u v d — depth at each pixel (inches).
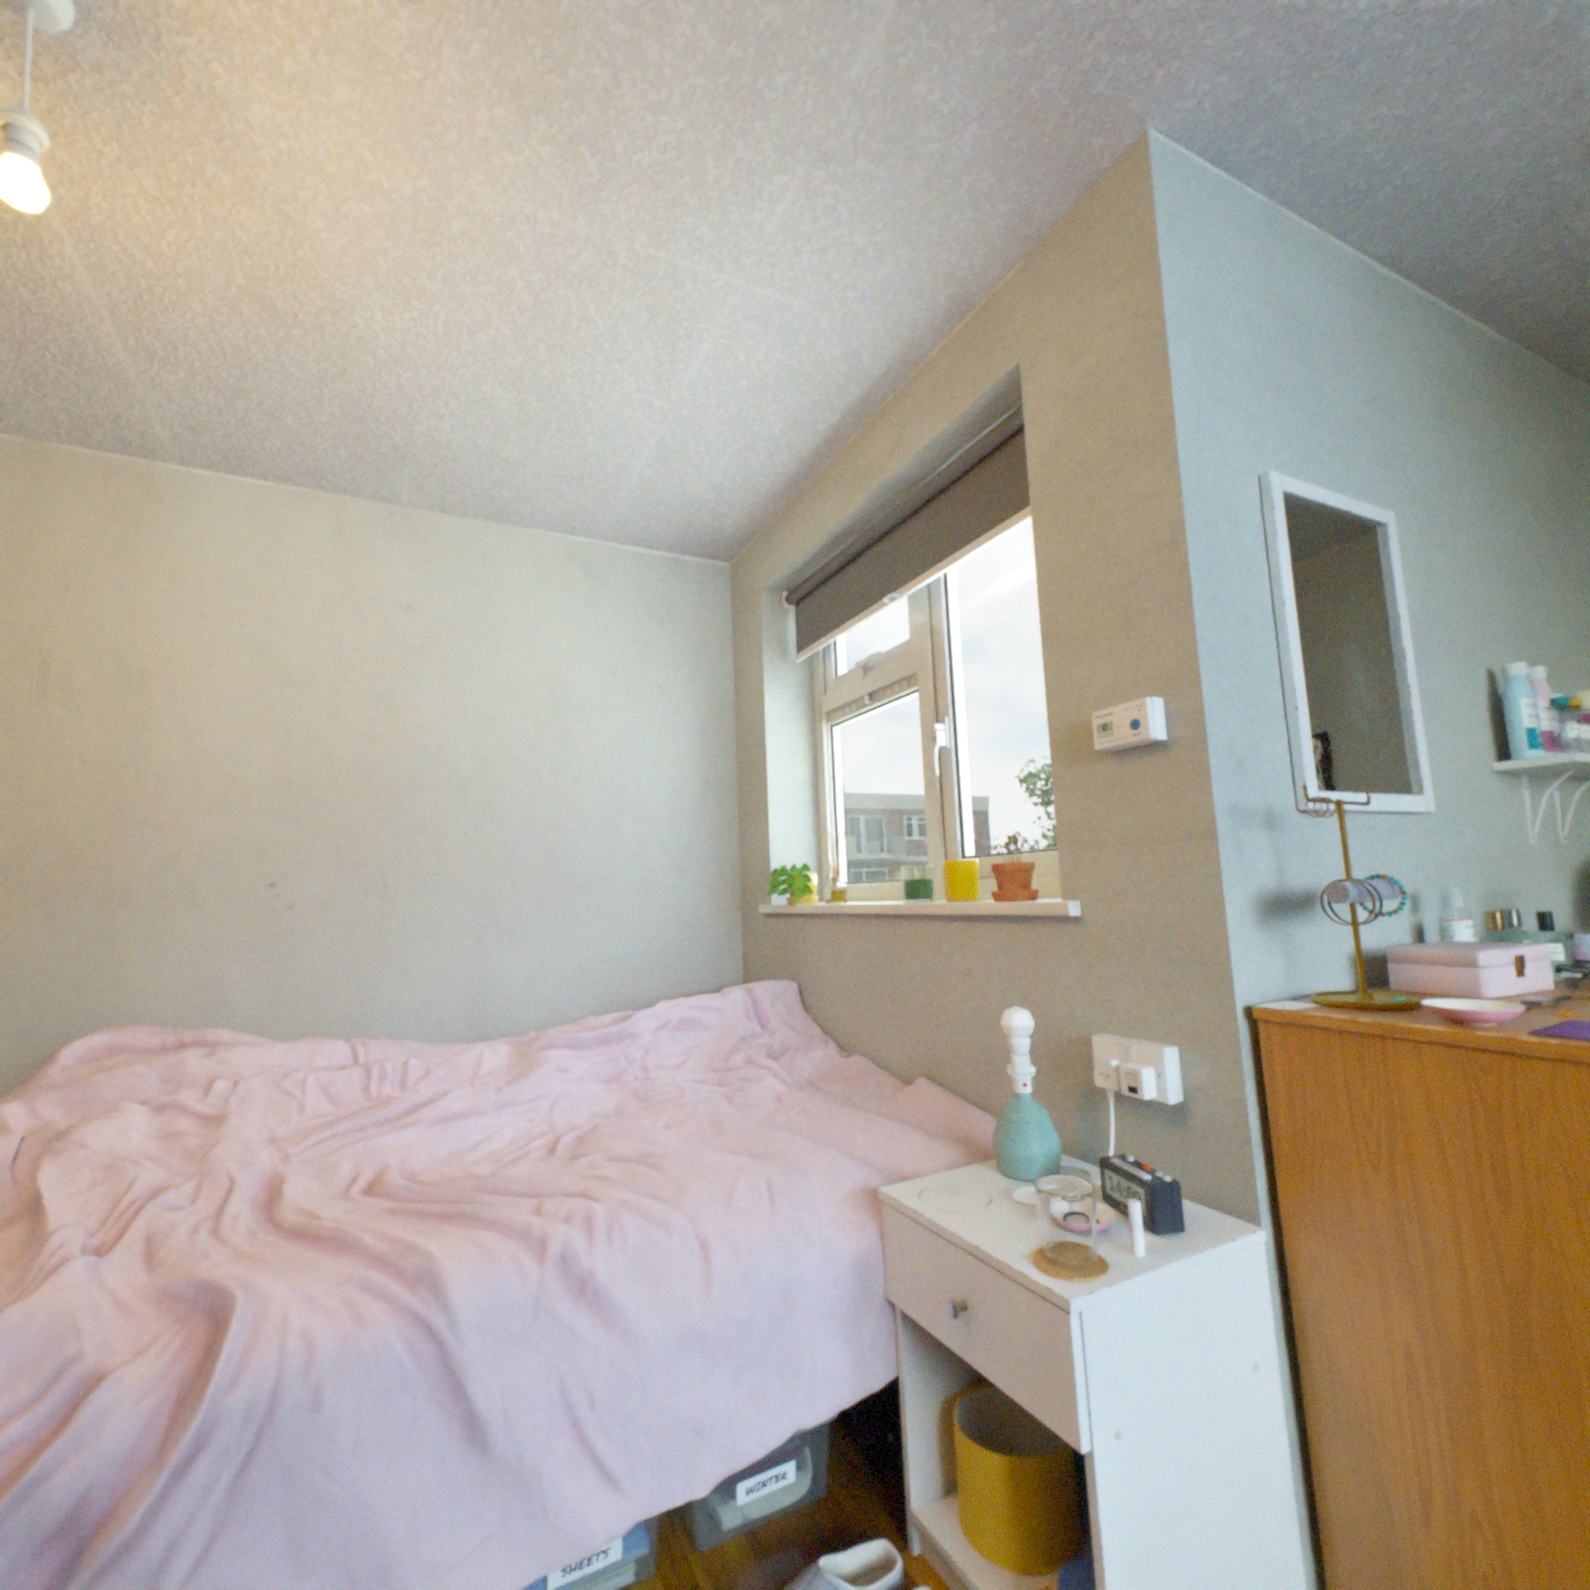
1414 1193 39.12
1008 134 53.62
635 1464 43.79
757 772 108.98
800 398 80.64
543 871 101.27
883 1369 50.82
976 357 68.90
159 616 86.28
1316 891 51.66
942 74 49.57
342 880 90.93
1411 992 48.80
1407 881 56.81
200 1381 36.84
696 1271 47.99
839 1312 50.69
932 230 60.98
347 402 78.76
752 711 110.93
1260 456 55.05
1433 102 53.10
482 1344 42.23
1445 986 47.15
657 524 106.34
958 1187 51.78
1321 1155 42.95
